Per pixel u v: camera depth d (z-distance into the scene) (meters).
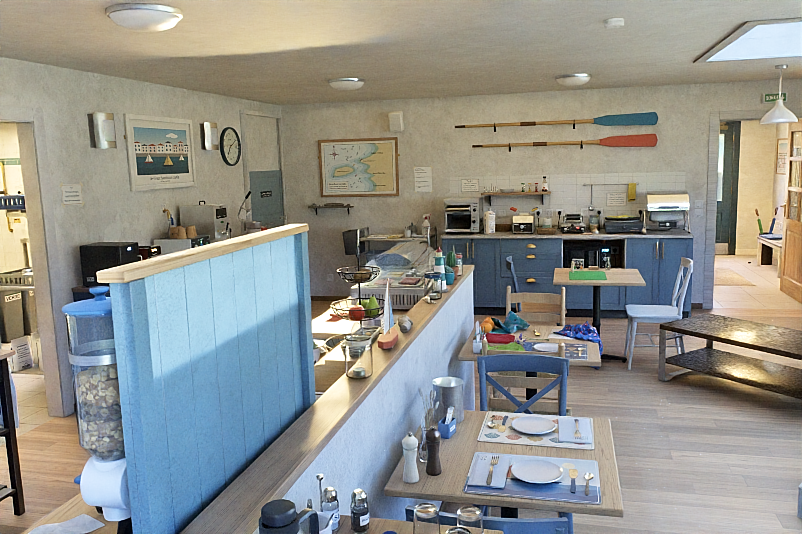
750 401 4.755
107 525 1.647
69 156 4.884
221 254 1.447
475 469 2.173
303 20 3.480
